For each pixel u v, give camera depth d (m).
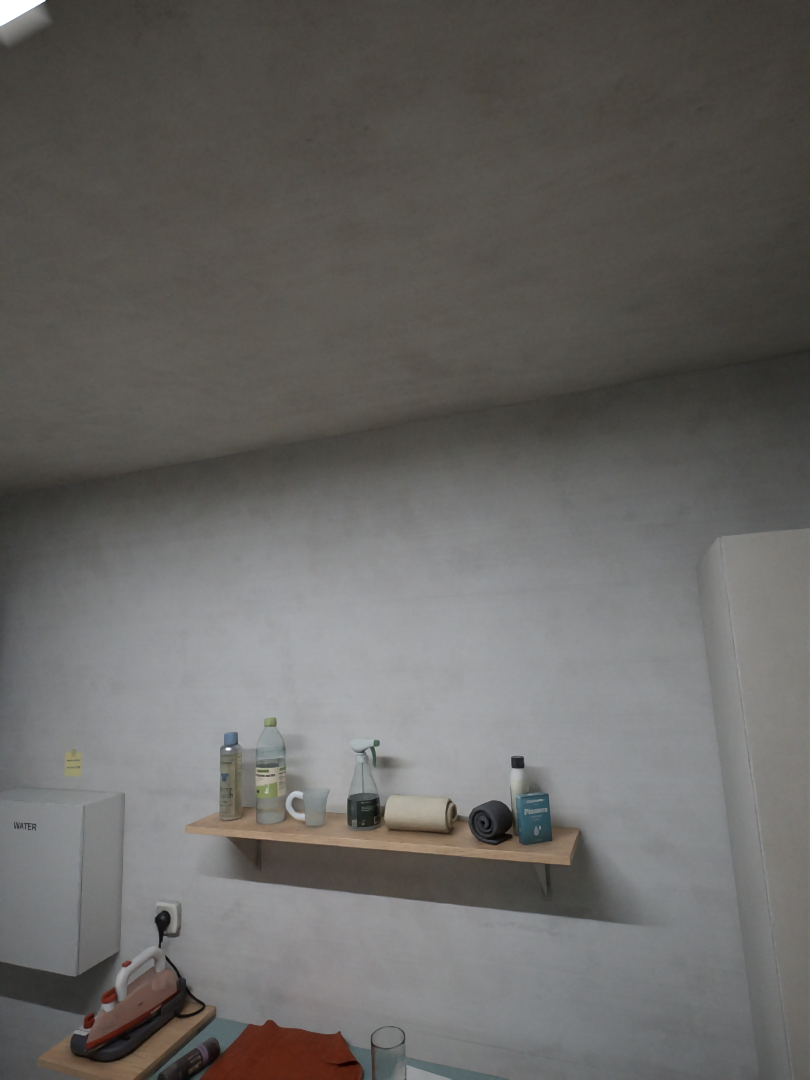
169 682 1.954
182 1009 1.727
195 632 1.944
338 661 1.748
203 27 0.620
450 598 1.654
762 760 0.902
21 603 2.246
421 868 1.581
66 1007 1.923
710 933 1.334
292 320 1.186
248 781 1.800
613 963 1.393
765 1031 1.081
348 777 1.688
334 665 1.751
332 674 1.750
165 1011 1.660
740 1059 1.283
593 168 0.833
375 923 1.604
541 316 1.214
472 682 1.600
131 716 1.990
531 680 1.546
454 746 1.594
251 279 1.048
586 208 0.911
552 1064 1.409
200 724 1.889
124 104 0.703
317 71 0.673
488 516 1.647
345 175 0.825
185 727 1.907
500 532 1.629
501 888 1.503
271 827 1.573
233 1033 1.609
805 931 0.856
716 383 1.486
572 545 1.556
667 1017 1.341
